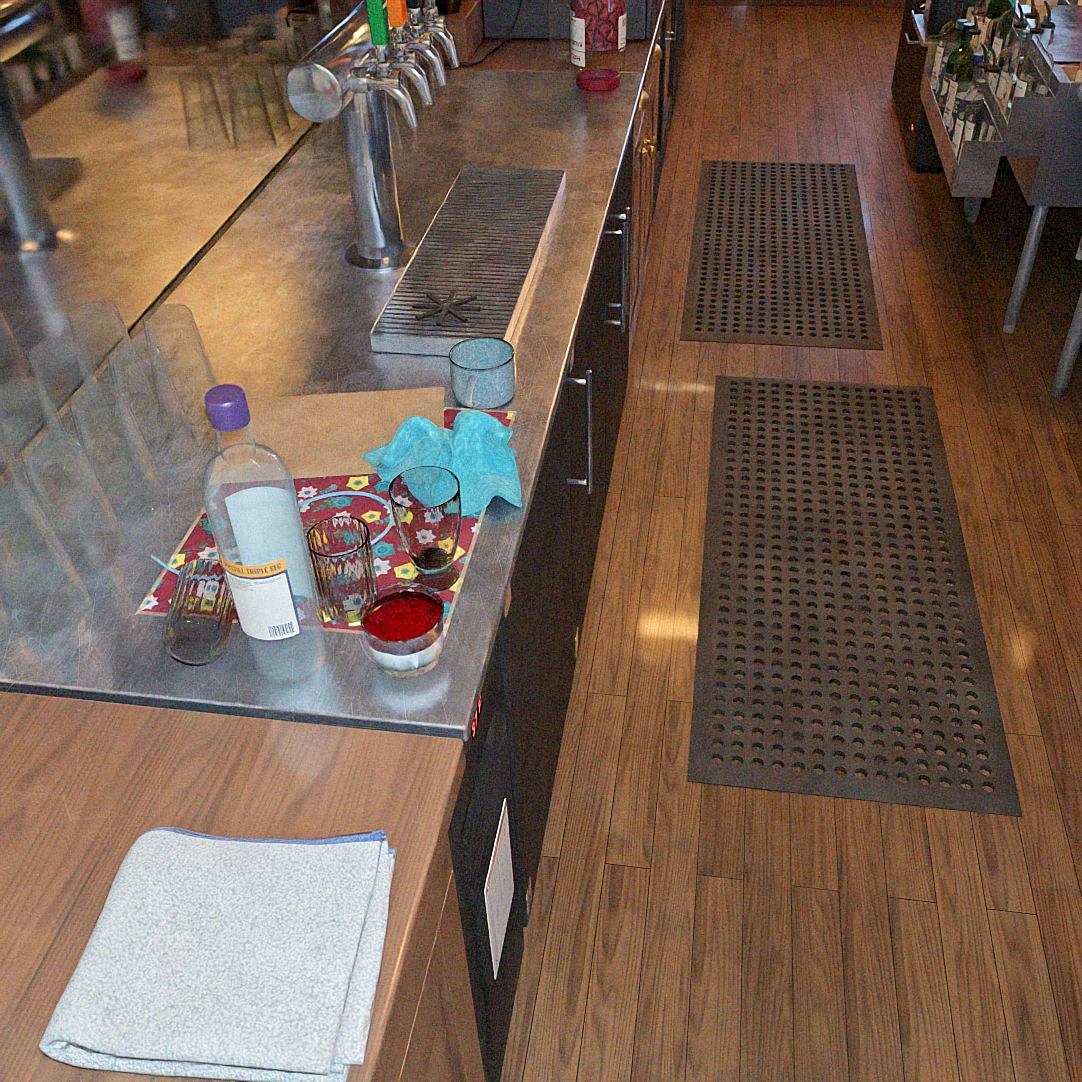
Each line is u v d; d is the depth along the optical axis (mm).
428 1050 1144
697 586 2547
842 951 1840
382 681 1100
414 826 965
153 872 892
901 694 2257
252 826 971
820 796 2083
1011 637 2388
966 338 3373
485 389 1451
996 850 1980
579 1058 1717
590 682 2327
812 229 3980
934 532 2650
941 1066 1690
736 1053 1715
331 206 2021
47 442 1451
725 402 3120
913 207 4126
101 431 1467
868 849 1991
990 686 2275
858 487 2796
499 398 1467
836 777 2101
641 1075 1694
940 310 3513
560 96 2451
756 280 3688
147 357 1615
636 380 3249
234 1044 797
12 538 1297
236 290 1772
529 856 1761
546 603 1732
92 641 1158
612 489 2844
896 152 4552
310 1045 795
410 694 1086
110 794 1003
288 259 1854
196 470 1391
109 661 1135
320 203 2033
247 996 827
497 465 1361
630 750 2183
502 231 1849
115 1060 808
